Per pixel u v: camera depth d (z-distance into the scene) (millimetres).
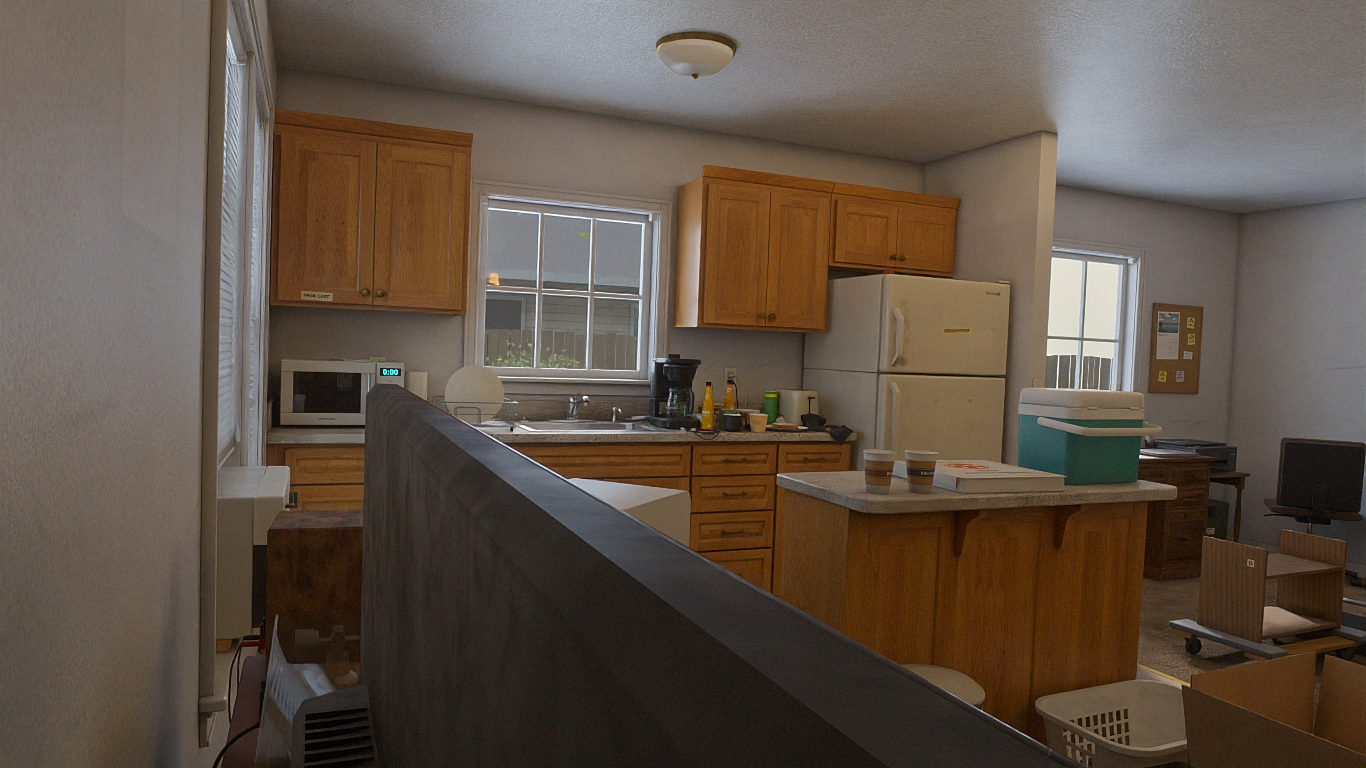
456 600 229
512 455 257
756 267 4287
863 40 3131
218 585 1754
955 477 2405
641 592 119
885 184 4952
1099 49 3115
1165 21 2834
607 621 120
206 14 1428
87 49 711
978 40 3082
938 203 4710
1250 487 6079
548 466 3639
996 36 3037
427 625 285
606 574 131
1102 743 2289
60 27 635
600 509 176
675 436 3828
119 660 885
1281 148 4352
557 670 135
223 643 1759
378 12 3034
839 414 4421
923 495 2316
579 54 3401
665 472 3843
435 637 266
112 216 817
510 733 165
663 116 4258
